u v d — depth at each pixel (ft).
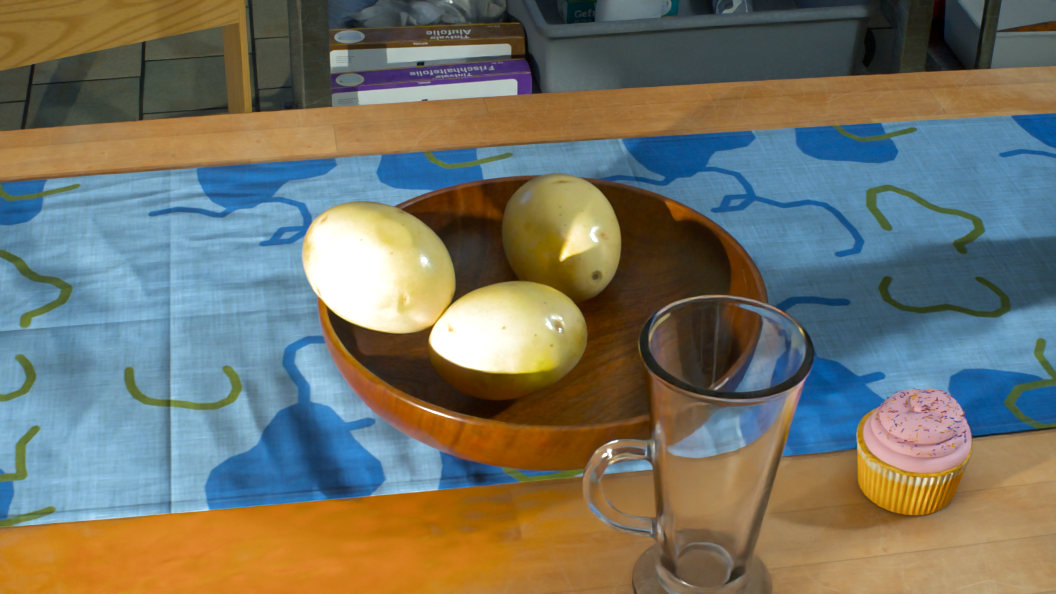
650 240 3.533
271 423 3.217
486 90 8.552
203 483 3.073
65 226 3.755
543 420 3.181
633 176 3.976
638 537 2.994
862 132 4.173
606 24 8.353
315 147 4.067
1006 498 3.092
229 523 2.997
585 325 3.166
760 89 4.354
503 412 3.198
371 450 3.160
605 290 3.504
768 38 8.622
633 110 4.247
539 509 3.048
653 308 3.451
